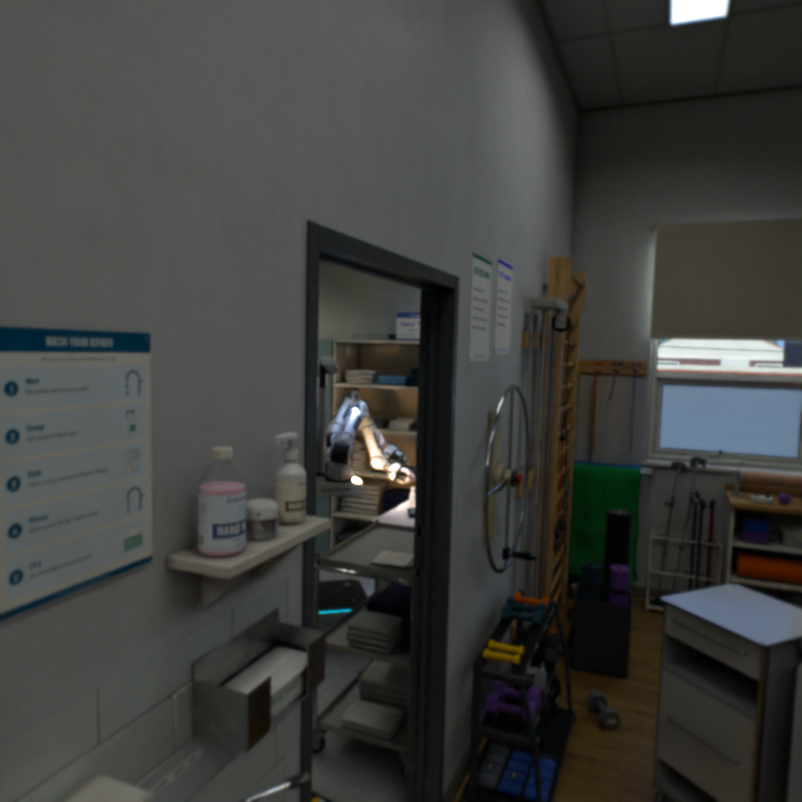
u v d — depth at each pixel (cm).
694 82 424.2
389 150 171.8
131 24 89.7
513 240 310.0
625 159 469.4
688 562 471.7
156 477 99.0
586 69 408.9
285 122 125.9
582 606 371.8
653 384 487.9
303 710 144.3
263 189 120.4
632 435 480.5
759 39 365.0
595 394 474.7
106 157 87.0
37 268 78.5
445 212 216.3
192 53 101.1
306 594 142.6
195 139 102.8
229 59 109.4
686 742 248.5
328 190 142.9
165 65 96.0
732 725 230.3
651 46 376.2
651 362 487.4
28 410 78.0
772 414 464.0
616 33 361.1
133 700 97.1
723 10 333.8
